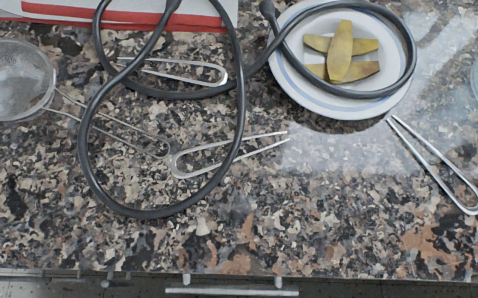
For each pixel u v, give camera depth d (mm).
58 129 290
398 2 355
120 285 518
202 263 254
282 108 304
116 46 323
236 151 277
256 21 339
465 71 326
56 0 331
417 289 1082
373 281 1086
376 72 304
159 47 324
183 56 321
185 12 330
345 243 263
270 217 268
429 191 281
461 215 274
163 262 253
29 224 260
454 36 341
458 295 1079
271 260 256
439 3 357
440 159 291
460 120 306
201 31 331
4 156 279
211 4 336
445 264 260
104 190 272
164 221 264
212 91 300
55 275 1061
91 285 1054
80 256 253
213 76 314
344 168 285
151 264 253
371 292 1074
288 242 262
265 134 291
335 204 274
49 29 327
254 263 255
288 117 301
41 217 262
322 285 1076
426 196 279
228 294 335
